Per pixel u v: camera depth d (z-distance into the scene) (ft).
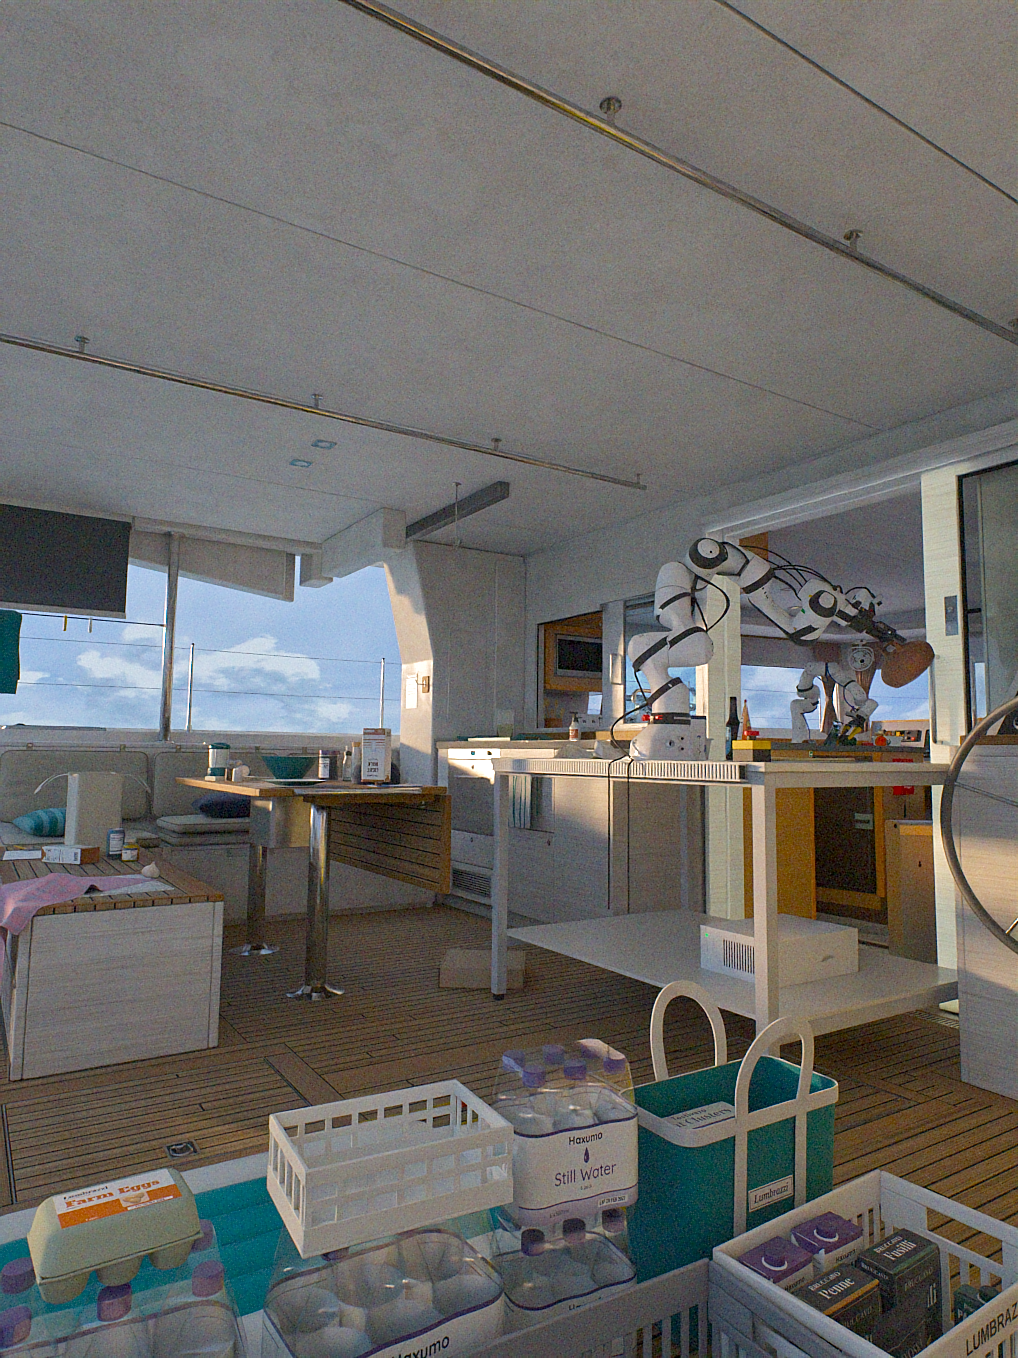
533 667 17.379
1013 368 9.045
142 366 8.913
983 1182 5.735
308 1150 5.451
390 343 8.655
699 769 7.197
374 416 10.541
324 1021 8.995
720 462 12.043
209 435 11.241
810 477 11.859
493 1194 3.395
